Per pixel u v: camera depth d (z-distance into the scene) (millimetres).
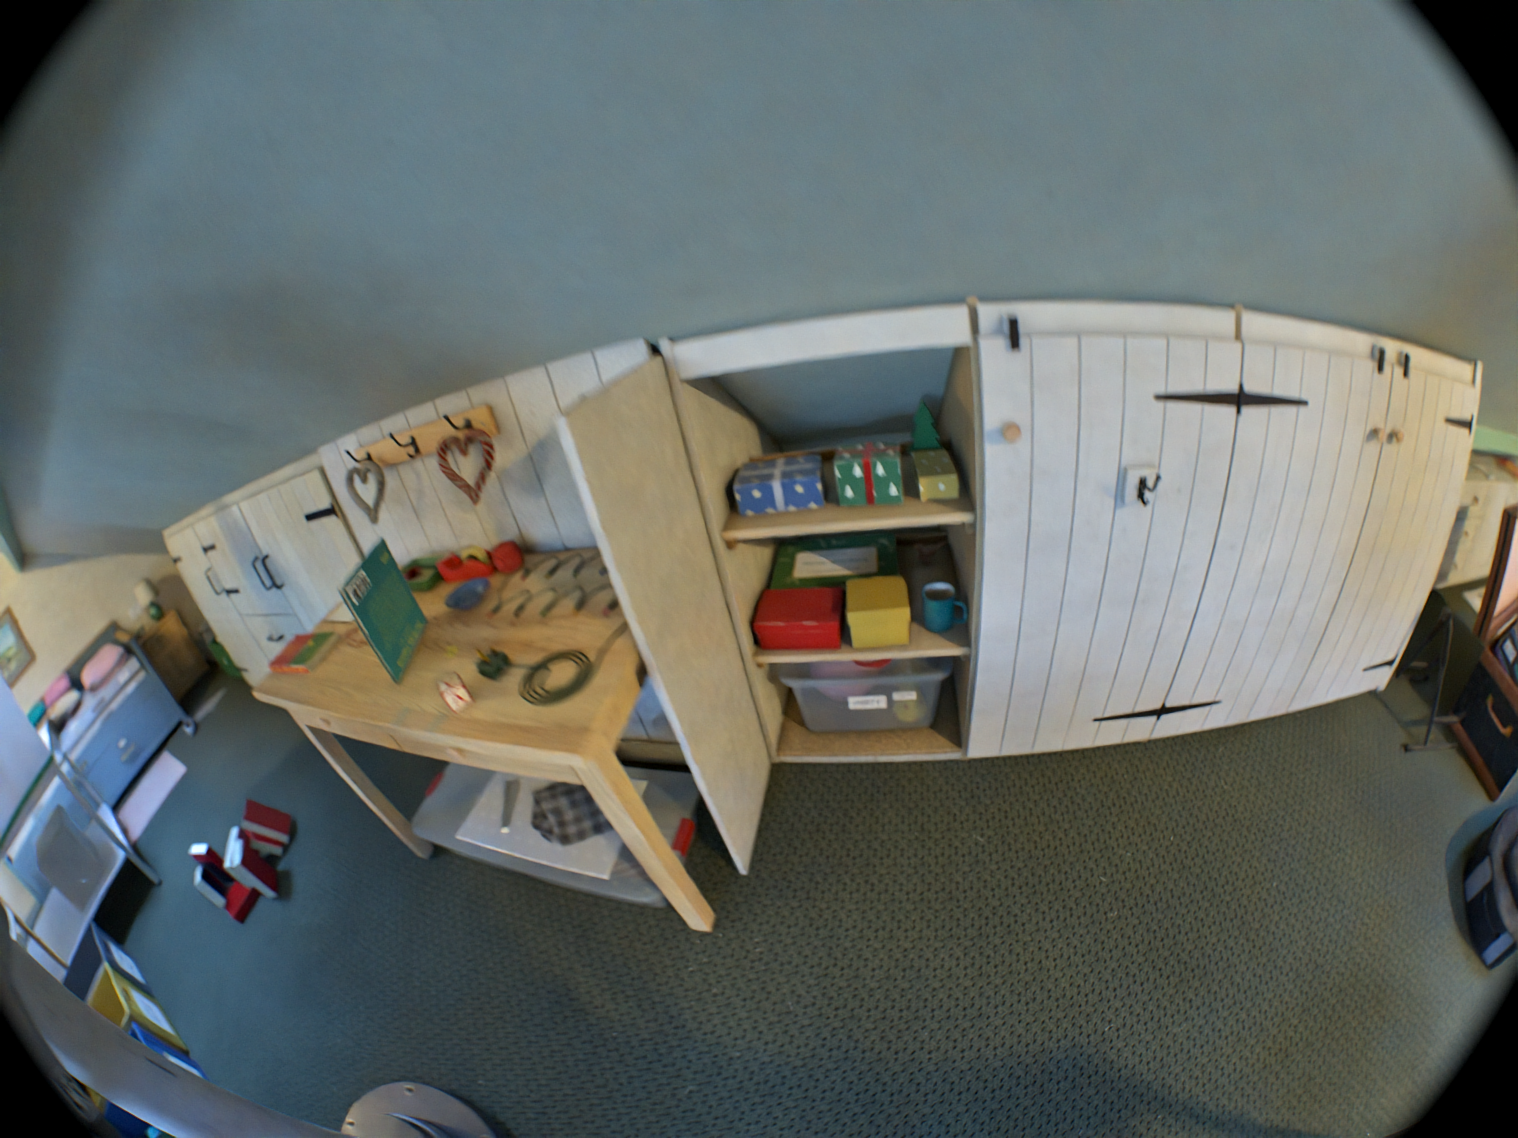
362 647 985
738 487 1121
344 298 561
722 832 1078
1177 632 977
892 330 817
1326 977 414
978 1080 638
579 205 502
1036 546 951
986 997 791
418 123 312
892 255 653
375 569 862
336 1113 539
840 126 403
